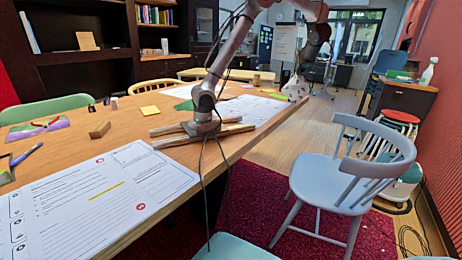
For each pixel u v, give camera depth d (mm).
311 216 1153
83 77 1890
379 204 1243
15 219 274
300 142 2138
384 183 657
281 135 2293
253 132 645
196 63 2694
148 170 433
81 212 303
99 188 363
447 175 956
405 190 1103
